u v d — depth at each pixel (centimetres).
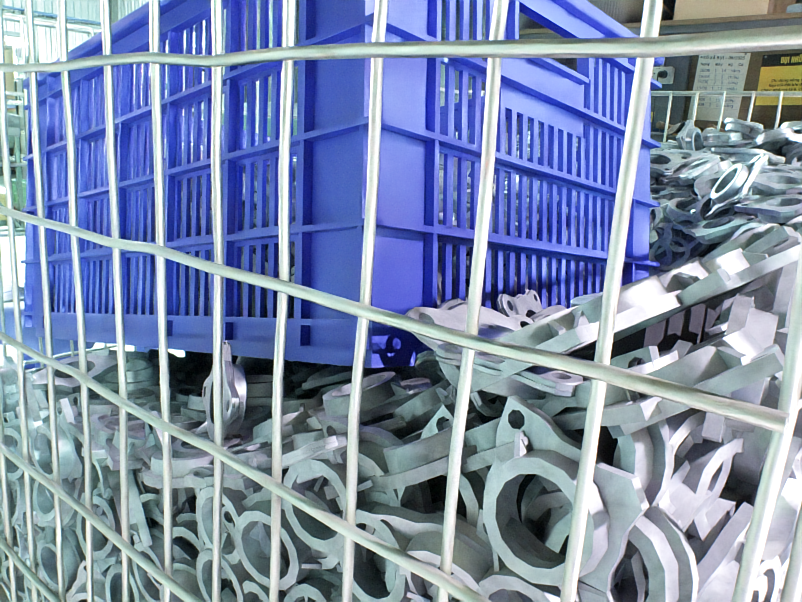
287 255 29.6
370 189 25.8
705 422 25.0
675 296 27.7
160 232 35.7
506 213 58.4
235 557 40.0
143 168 63.6
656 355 26.1
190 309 57.4
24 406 51.4
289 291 28.7
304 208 46.3
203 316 54.3
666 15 281.6
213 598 37.1
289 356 49.0
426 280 45.9
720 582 26.6
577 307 28.3
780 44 16.4
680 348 27.0
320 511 29.4
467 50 21.8
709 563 26.8
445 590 25.9
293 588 37.4
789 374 17.5
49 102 78.4
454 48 22.1
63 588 51.1
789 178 79.8
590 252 60.8
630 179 19.6
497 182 52.4
